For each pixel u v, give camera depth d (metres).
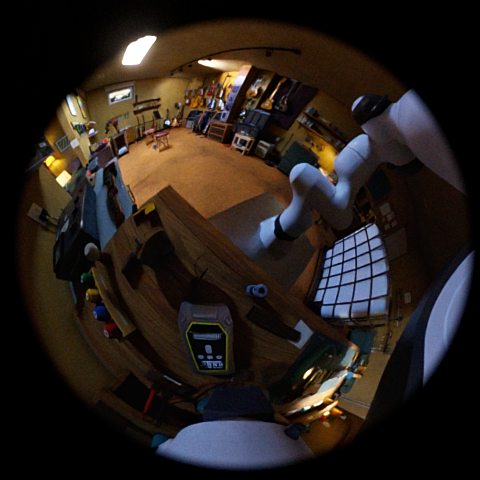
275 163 2.320
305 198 0.281
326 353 0.183
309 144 1.540
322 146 1.365
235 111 1.393
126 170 1.061
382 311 0.257
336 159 0.174
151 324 0.150
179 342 0.158
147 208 0.219
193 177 1.438
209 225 0.284
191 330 0.147
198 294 0.221
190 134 2.071
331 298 0.914
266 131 1.823
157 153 1.437
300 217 0.340
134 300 0.155
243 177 1.731
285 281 0.514
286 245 0.499
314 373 0.133
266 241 0.527
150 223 0.232
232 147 2.133
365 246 0.777
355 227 1.563
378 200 1.075
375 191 1.036
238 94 0.804
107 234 0.186
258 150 2.101
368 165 0.100
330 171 1.713
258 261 0.508
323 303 0.974
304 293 1.333
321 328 0.272
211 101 1.208
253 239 0.538
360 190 1.346
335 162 0.183
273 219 0.496
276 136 1.826
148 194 1.123
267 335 0.225
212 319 0.166
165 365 0.105
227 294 0.241
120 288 0.145
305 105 0.691
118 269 0.158
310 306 1.184
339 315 0.694
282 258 0.552
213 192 1.438
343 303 0.698
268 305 0.257
